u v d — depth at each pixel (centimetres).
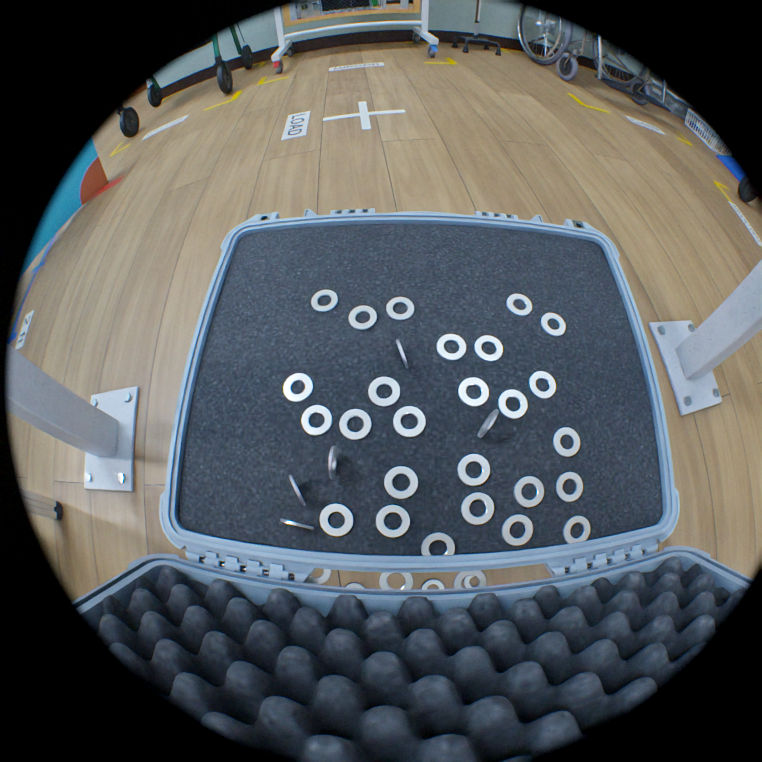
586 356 35.5
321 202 66.1
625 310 38.1
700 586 17.1
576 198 69.0
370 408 33.3
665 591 19.0
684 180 82.4
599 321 37.3
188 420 32.6
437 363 35.0
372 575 40.8
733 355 53.9
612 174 75.8
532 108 91.2
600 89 118.6
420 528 29.1
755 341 55.8
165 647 12.3
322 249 40.8
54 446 44.9
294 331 36.4
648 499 29.4
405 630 21.6
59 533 38.1
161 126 99.7
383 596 24.3
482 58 121.4
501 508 29.7
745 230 76.3
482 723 10.4
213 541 27.4
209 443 31.6
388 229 42.1
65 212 69.8
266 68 121.5
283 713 10.1
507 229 42.6
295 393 33.8
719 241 69.6
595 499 29.7
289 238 41.8
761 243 75.1
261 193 68.5
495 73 108.6
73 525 39.4
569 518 29.2
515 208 66.0
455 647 19.5
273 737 9.2
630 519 28.7
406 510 29.7
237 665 13.0
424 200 66.1
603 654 13.6
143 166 83.0
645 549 26.5
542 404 33.5
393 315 36.7
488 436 32.3
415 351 35.5
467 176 70.0
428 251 40.6
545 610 22.6
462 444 32.0
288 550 27.5
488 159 73.6
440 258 40.2
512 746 9.2
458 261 40.1
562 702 11.2
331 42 130.7
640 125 100.4
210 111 97.8
